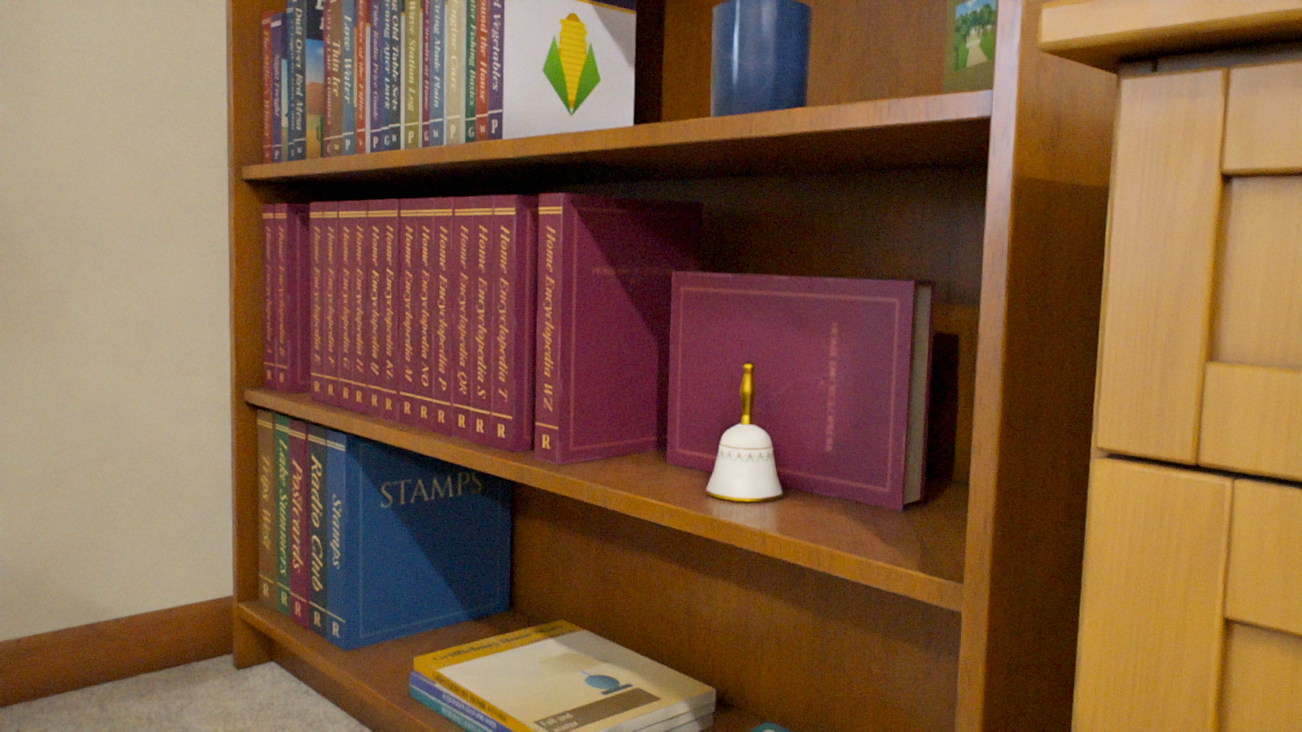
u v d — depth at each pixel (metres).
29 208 1.346
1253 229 0.438
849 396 0.881
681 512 0.845
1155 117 0.457
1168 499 0.460
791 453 0.925
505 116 1.051
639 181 1.266
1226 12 0.416
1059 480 0.686
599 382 1.030
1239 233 0.442
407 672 1.270
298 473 1.398
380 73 1.227
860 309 0.870
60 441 1.395
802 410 0.914
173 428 1.492
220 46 1.488
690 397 1.000
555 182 1.326
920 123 0.670
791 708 1.139
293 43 1.369
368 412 1.272
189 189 1.477
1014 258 0.621
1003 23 0.612
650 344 1.071
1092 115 0.671
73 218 1.381
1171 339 0.456
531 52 1.065
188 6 1.454
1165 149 0.454
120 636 1.458
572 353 1.004
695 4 1.193
